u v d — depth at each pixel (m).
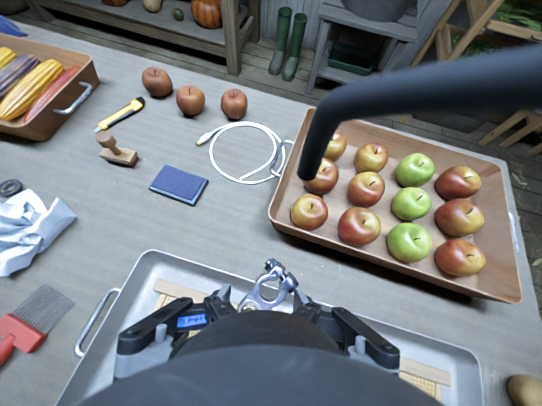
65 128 0.493
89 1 1.678
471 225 0.413
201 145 0.509
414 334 0.347
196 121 0.537
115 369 0.098
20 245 0.367
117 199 0.435
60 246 0.388
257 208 0.455
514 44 1.557
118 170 0.462
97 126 0.504
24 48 0.534
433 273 0.427
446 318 0.398
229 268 0.399
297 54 1.805
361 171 0.496
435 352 0.368
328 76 1.659
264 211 0.453
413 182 0.471
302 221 0.396
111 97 0.544
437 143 0.583
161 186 0.439
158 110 0.541
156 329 0.112
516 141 1.803
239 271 0.399
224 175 0.474
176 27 1.642
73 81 0.482
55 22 1.892
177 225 0.424
